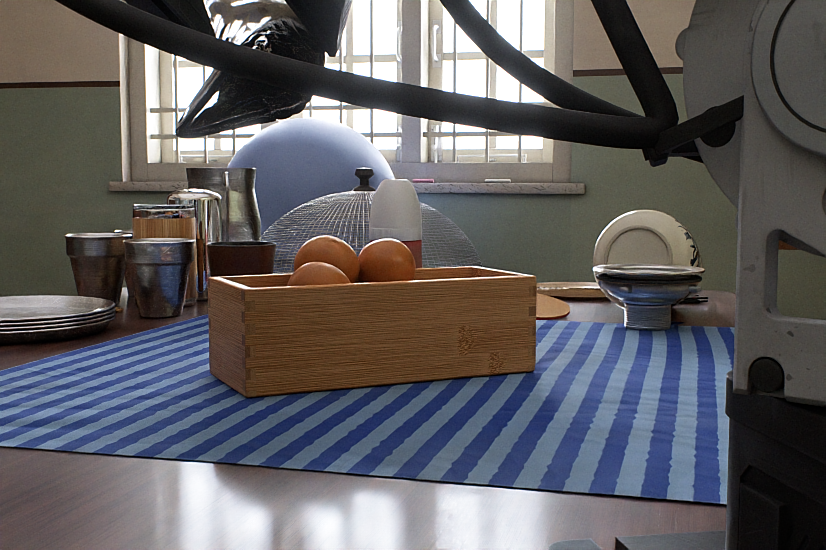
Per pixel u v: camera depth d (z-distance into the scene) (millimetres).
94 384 789
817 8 200
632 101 2833
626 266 1122
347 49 3180
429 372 797
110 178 3265
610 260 1186
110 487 531
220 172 1458
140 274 1151
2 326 969
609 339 1013
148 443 615
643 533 464
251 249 1165
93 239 1243
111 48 3224
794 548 219
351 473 555
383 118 3179
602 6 233
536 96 3053
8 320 966
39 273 3362
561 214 2911
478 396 749
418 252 1160
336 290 758
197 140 3345
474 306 809
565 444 615
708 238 2814
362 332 770
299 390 752
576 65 2864
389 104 235
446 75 3117
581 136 230
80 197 3298
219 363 796
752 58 210
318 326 754
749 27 214
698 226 2818
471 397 746
